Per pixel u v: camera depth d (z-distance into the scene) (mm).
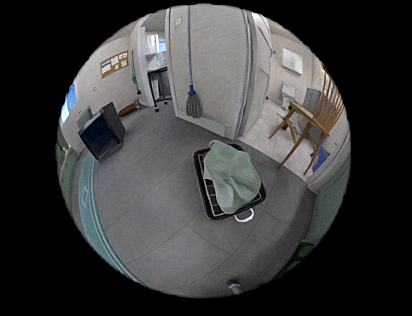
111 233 180
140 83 1271
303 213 239
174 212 391
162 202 425
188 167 584
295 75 888
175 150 689
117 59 574
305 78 657
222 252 233
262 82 580
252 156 624
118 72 912
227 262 182
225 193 410
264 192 371
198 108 698
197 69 501
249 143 718
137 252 166
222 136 778
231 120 632
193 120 912
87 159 619
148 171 562
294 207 306
